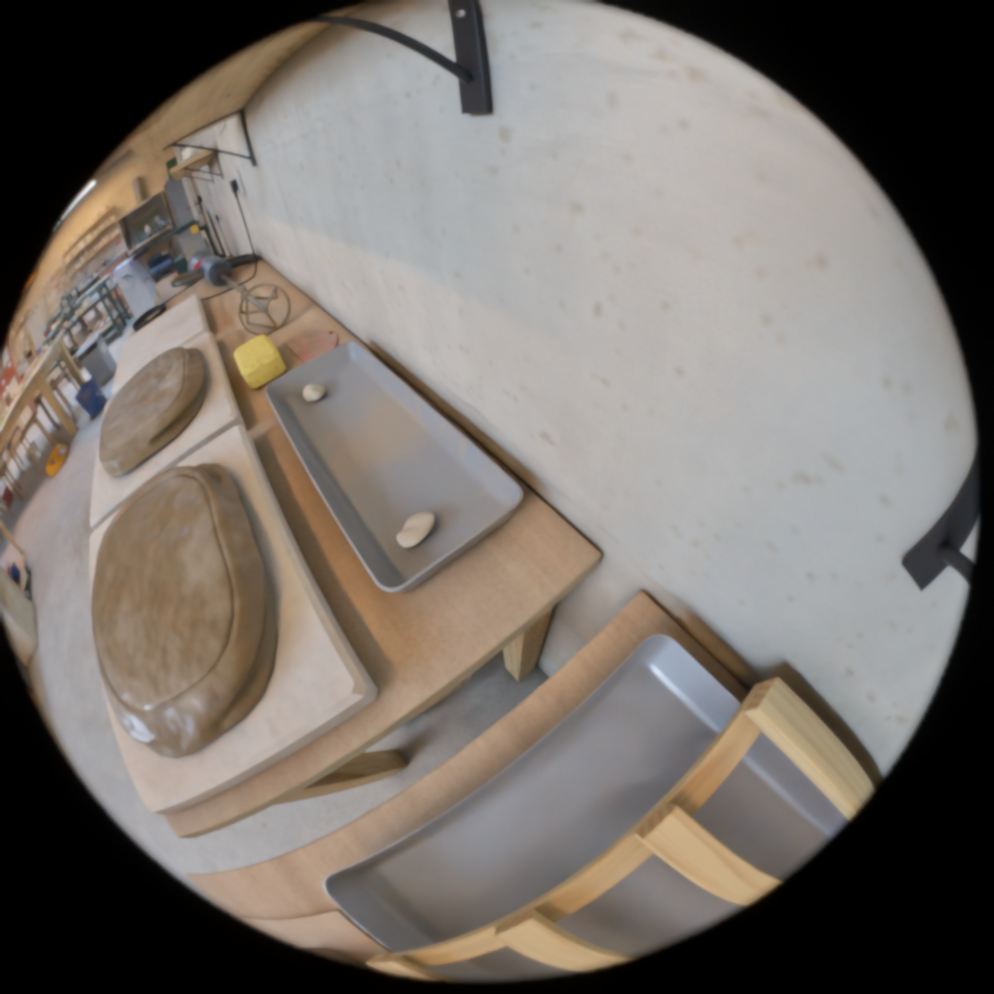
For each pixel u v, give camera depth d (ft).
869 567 0.412
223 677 0.762
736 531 0.663
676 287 0.499
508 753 0.828
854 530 0.423
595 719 0.856
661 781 0.732
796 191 0.257
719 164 0.317
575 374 0.817
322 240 1.605
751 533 0.631
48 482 5.739
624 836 0.548
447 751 2.895
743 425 0.537
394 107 0.657
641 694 0.880
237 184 2.450
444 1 0.262
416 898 0.581
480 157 0.610
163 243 14.479
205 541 0.998
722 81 0.198
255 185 2.133
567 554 1.153
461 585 1.120
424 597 1.105
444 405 1.558
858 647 0.469
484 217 0.723
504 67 0.404
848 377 0.342
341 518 1.201
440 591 1.113
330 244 1.548
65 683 2.880
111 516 1.228
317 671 0.863
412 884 0.610
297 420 1.623
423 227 0.919
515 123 0.495
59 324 7.560
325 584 1.147
